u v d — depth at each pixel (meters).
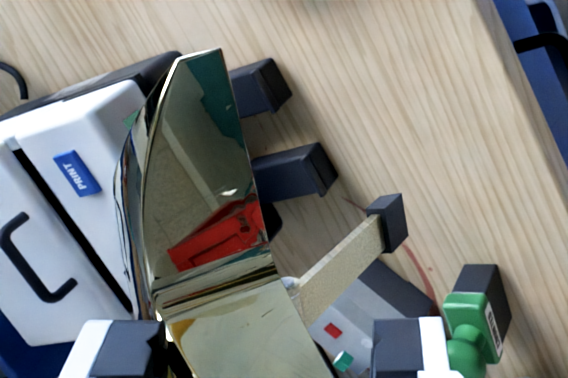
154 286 0.164
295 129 0.576
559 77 1.207
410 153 0.552
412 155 0.553
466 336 0.535
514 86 0.503
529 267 0.568
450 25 0.493
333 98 0.551
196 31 0.561
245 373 0.152
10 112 0.624
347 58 0.531
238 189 0.173
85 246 0.621
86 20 0.590
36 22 0.608
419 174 0.559
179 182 0.167
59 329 0.583
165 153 0.166
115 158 0.495
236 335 0.160
